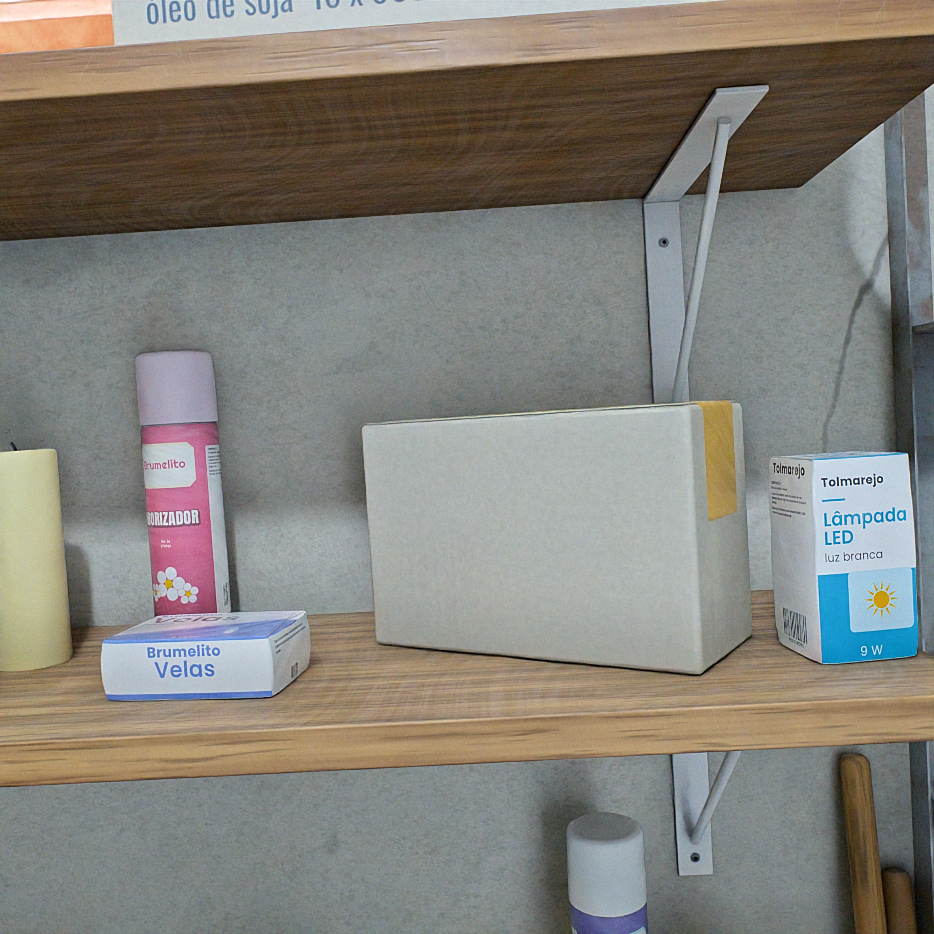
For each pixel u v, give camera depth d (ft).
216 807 2.548
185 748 1.555
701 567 1.703
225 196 2.161
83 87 1.492
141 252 2.486
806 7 1.456
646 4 1.517
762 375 2.456
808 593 1.745
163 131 1.684
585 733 1.536
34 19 2.590
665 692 1.617
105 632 2.433
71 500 2.521
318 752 1.550
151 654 1.749
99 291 2.494
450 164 2.009
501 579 1.906
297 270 2.477
